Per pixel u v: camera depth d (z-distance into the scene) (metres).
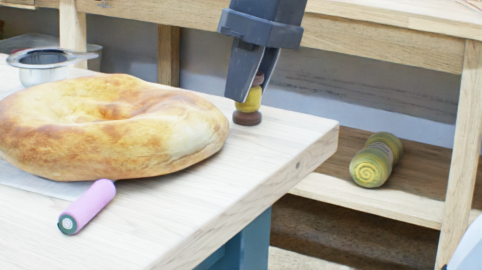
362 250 2.352
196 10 2.153
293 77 2.770
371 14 1.867
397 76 2.577
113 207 0.620
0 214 0.599
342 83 2.684
